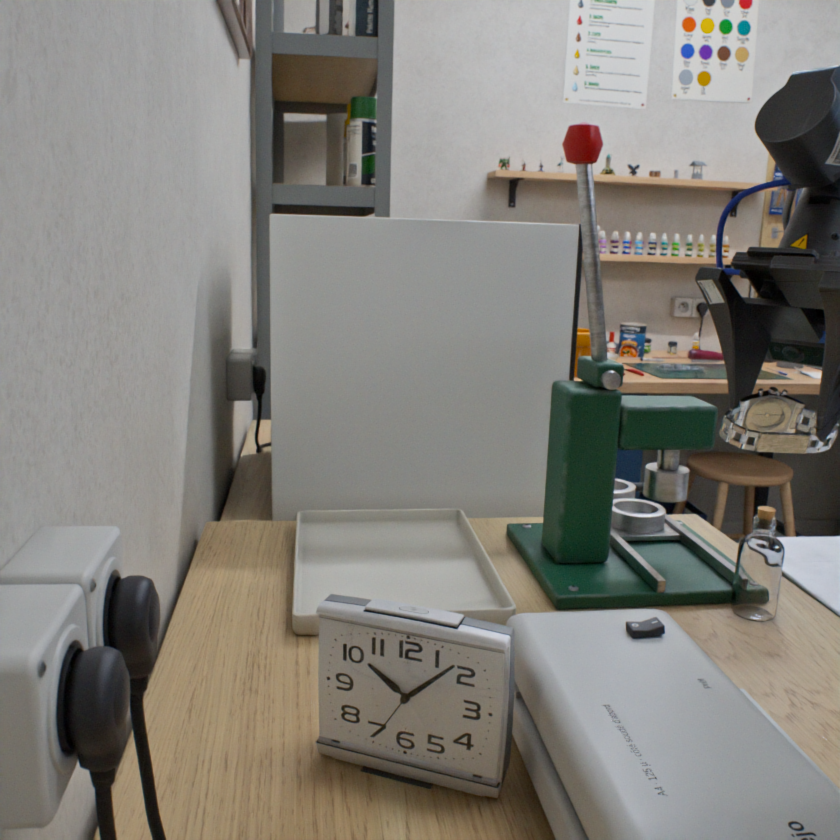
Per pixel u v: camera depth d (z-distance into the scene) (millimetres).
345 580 792
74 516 453
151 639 373
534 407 1111
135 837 446
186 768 507
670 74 2824
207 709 572
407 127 2750
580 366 819
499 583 759
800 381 2392
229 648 659
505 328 1083
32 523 383
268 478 1304
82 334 469
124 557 577
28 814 281
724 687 471
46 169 401
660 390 2313
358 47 1795
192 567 818
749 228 2980
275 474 1085
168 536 760
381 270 1046
